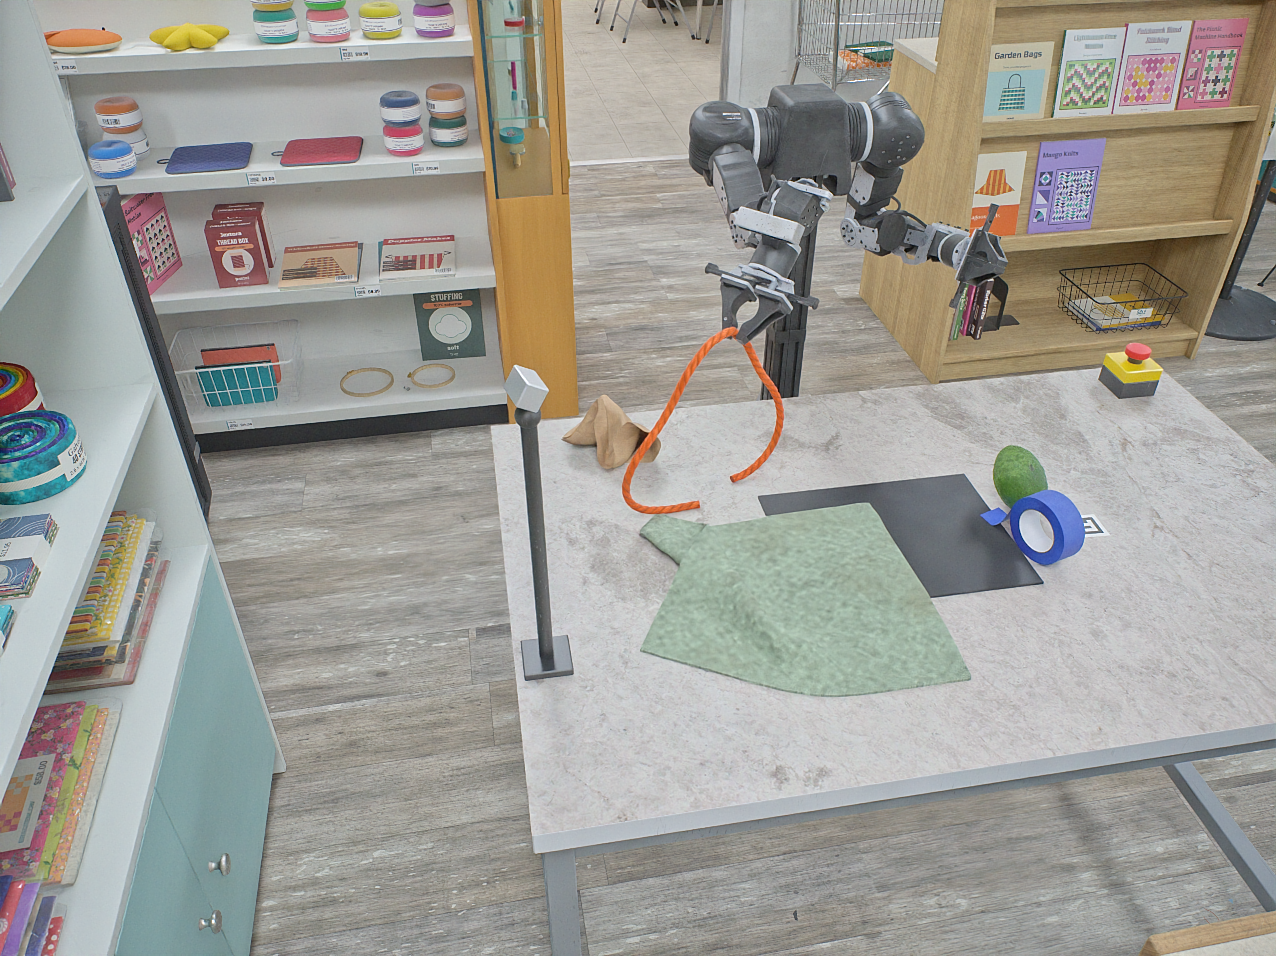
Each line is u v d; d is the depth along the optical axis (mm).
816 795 1088
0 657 1056
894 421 1672
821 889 1857
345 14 2517
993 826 1964
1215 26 2964
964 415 1687
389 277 2783
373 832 1953
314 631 2392
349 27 2541
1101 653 1249
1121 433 1643
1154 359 3438
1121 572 1370
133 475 1595
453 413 3065
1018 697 1191
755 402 1719
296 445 3020
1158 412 1694
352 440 3041
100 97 2634
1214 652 1250
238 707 1773
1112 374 1736
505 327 2882
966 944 1772
